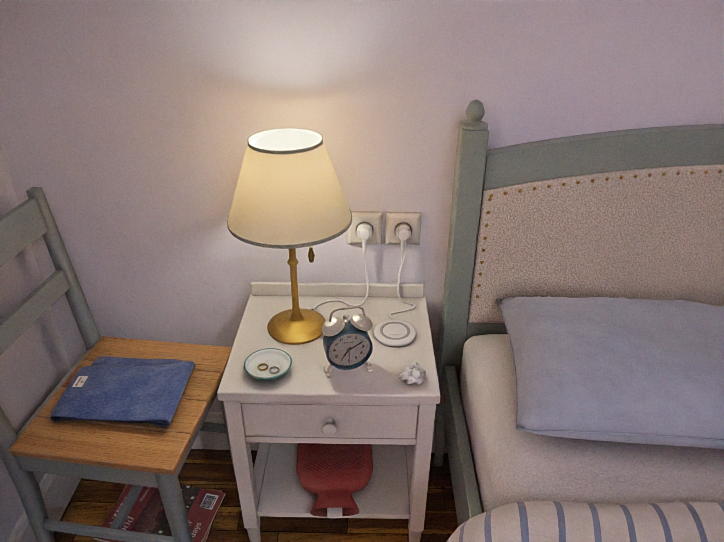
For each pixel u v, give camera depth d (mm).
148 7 1113
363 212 1326
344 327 1109
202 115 1222
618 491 953
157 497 1545
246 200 1059
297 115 1221
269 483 1383
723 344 1081
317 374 1153
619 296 1349
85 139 1250
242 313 1481
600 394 997
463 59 1159
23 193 1316
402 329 1270
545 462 1014
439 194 1309
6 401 1288
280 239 1048
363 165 1276
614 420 982
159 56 1161
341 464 1370
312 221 1055
